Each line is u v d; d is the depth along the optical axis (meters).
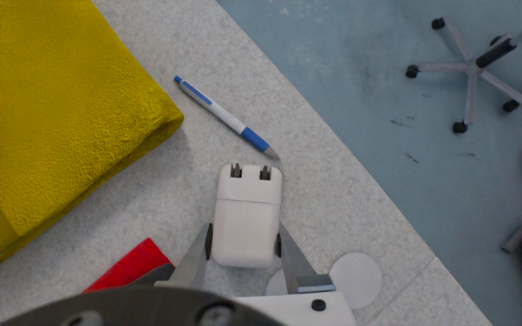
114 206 0.293
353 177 0.308
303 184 0.305
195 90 0.303
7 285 0.275
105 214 0.291
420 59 1.328
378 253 0.296
